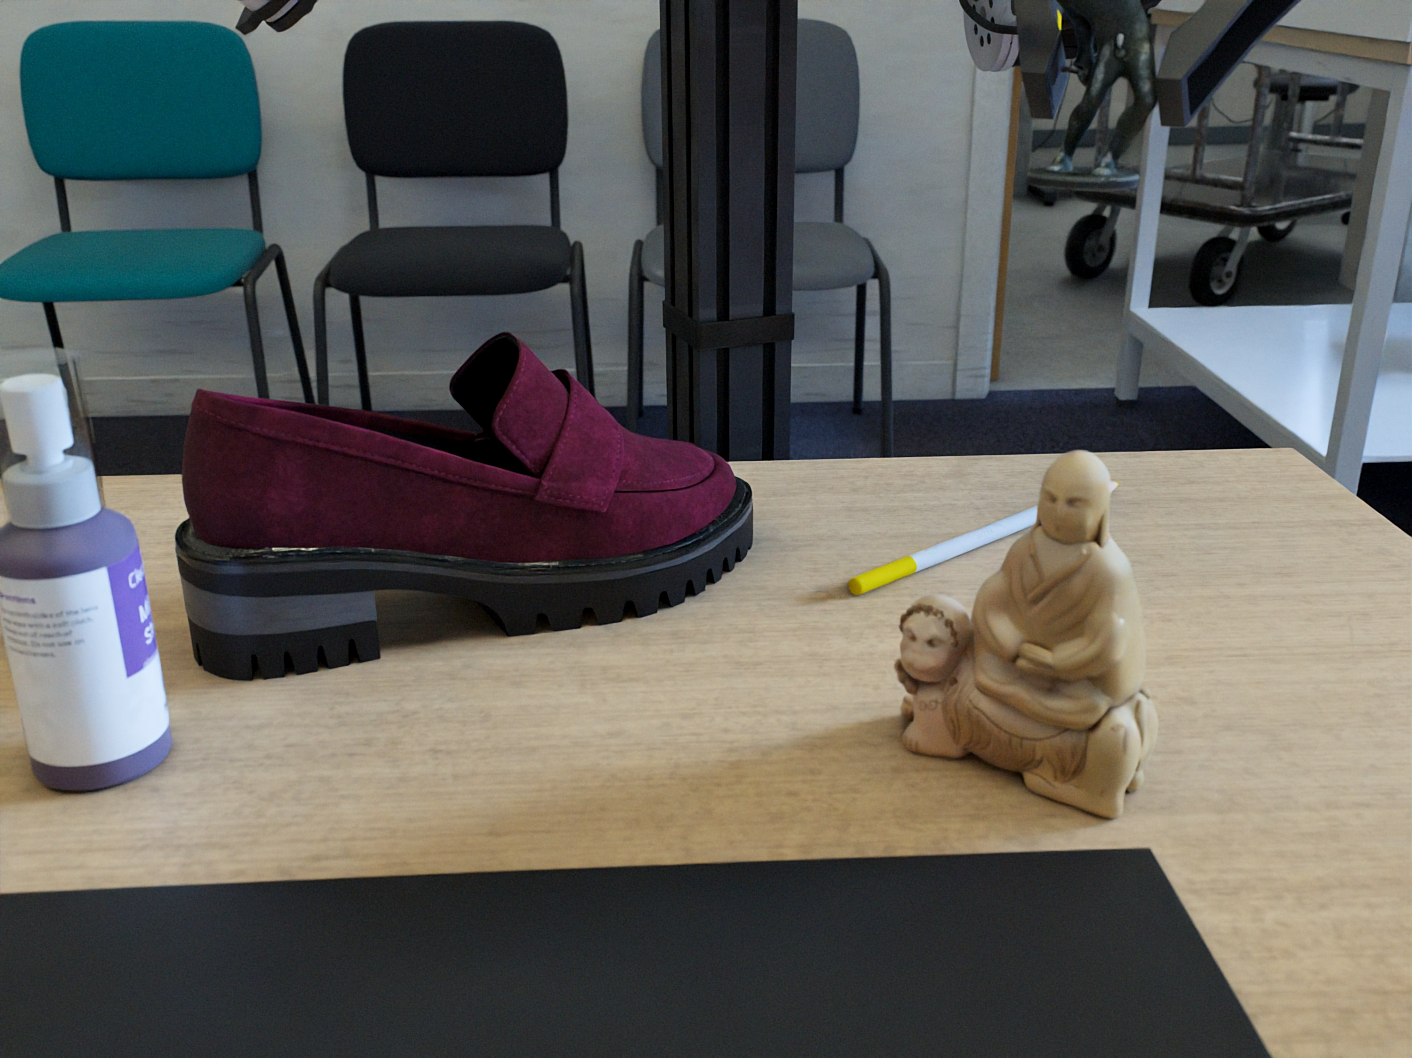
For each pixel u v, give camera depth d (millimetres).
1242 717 534
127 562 476
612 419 619
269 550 550
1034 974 399
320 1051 373
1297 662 574
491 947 411
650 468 617
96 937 417
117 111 2837
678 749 514
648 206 3108
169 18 2912
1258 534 696
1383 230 2076
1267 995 395
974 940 412
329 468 550
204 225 3073
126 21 2830
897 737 521
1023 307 4115
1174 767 502
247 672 563
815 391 3281
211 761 509
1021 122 5688
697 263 817
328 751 515
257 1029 381
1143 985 395
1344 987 398
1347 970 405
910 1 2977
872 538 694
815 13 2975
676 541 623
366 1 2919
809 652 583
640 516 605
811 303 3211
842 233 2814
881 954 407
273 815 478
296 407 591
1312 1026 384
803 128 2910
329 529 556
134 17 2908
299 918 424
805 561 669
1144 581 646
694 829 468
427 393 3232
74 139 2835
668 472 625
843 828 468
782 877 440
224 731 528
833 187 3114
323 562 555
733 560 659
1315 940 417
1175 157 6814
